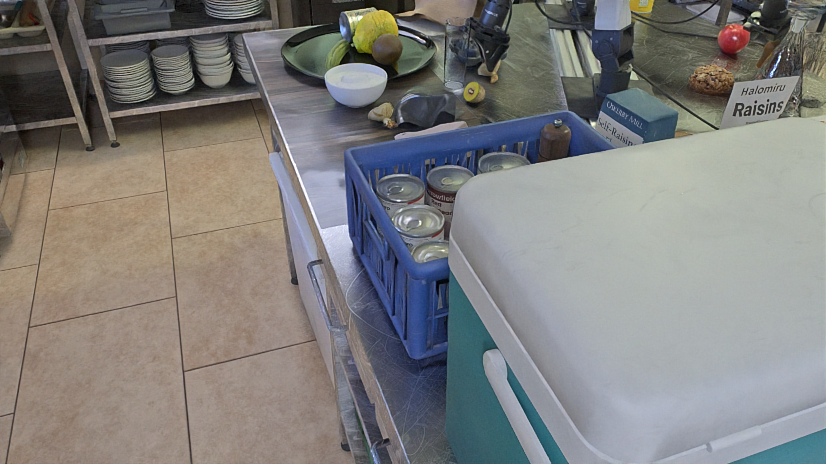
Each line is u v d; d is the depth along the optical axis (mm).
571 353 421
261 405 1891
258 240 2515
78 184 2814
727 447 430
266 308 2214
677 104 1389
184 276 2341
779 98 1176
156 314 2185
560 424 445
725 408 399
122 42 2819
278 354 2049
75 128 3217
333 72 1475
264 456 1756
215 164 2961
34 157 2990
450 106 1360
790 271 479
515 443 541
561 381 434
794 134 649
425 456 746
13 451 1759
